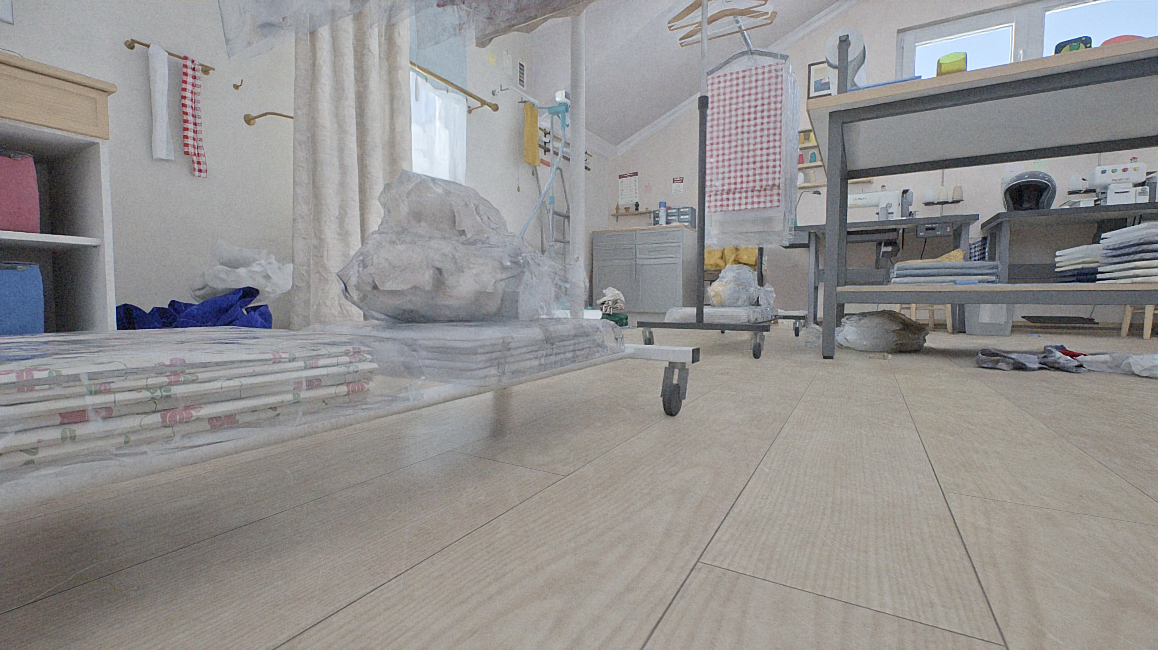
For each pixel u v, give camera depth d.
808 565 0.392
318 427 0.392
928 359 1.763
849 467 0.622
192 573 0.378
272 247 2.215
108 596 0.349
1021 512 0.491
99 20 1.698
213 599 0.346
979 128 1.888
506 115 3.616
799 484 0.564
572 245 1.002
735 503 0.511
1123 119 1.791
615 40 3.500
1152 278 1.407
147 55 1.813
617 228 5.030
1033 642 0.304
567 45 3.700
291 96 2.269
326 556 0.404
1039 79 1.447
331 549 0.415
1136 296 1.365
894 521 0.470
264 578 0.372
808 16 3.943
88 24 1.674
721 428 0.809
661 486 0.557
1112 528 0.457
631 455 0.668
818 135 1.973
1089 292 1.412
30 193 1.273
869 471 0.607
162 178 1.862
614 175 5.022
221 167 2.031
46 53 1.591
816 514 0.485
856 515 0.483
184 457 0.315
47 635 0.308
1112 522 0.469
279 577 0.373
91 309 1.440
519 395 1.084
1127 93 1.567
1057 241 3.357
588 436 0.760
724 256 4.055
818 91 4.047
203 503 0.508
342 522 0.465
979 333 2.975
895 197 3.488
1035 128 1.887
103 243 1.371
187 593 0.353
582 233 1.003
